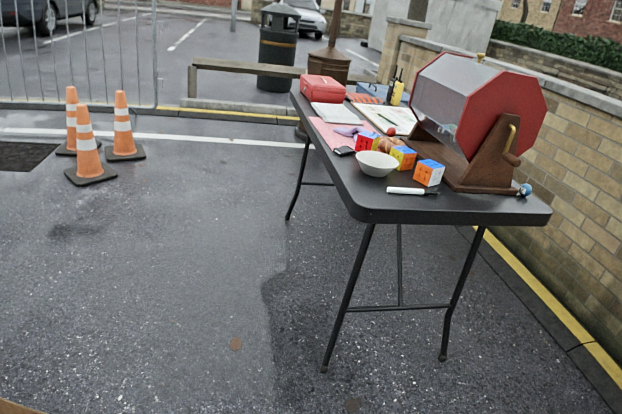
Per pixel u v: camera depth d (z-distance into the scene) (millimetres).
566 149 1819
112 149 2609
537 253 1992
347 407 1182
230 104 3785
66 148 2520
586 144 1700
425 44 3196
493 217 944
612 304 1527
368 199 894
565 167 1824
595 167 1650
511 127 933
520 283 1868
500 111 949
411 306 1270
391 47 3827
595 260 1632
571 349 1511
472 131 964
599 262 1610
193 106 3710
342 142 1227
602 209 1608
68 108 2397
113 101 3611
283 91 4968
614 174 1550
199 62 3663
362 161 1063
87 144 2138
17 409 767
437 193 962
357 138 1154
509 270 1956
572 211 1775
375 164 1080
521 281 1875
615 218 1540
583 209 1712
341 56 3117
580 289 1704
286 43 4648
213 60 3706
